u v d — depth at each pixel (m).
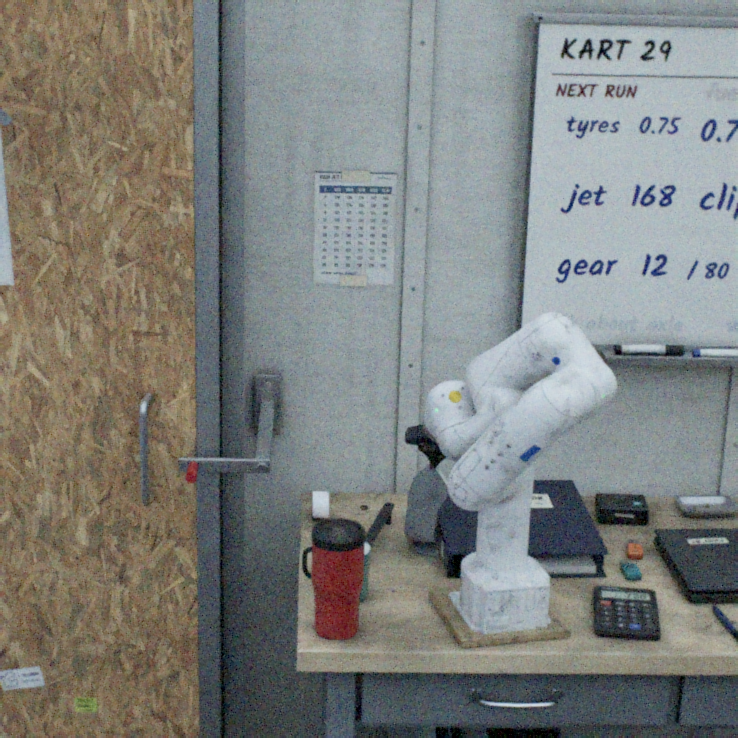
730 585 2.527
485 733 2.715
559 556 2.654
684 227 2.818
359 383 2.928
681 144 2.769
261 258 2.846
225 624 2.798
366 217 2.825
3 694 2.833
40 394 2.640
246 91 2.748
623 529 2.807
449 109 2.767
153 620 2.760
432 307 2.884
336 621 2.376
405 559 2.666
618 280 2.847
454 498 2.303
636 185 2.790
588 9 2.717
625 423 2.966
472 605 2.395
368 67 2.740
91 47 2.446
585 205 2.800
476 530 2.678
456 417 2.379
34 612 2.774
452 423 2.378
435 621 2.454
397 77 2.747
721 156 2.778
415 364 2.910
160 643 2.773
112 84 2.462
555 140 2.761
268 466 2.628
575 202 2.798
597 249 2.827
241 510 2.725
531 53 2.719
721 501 2.918
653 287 2.852
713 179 2.791
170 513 2.691
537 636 2.398
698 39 2.710
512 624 2.392
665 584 2.598
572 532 2.680
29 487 2.697
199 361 2.597
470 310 2.887
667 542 2.681
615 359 2.818
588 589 2.574
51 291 2.580
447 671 2.371
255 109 2.759
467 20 2.718
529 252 2.826
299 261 2.850
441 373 2.925
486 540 2.399
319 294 2.870
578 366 2.238
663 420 2.966
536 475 2.996
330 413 2.946
